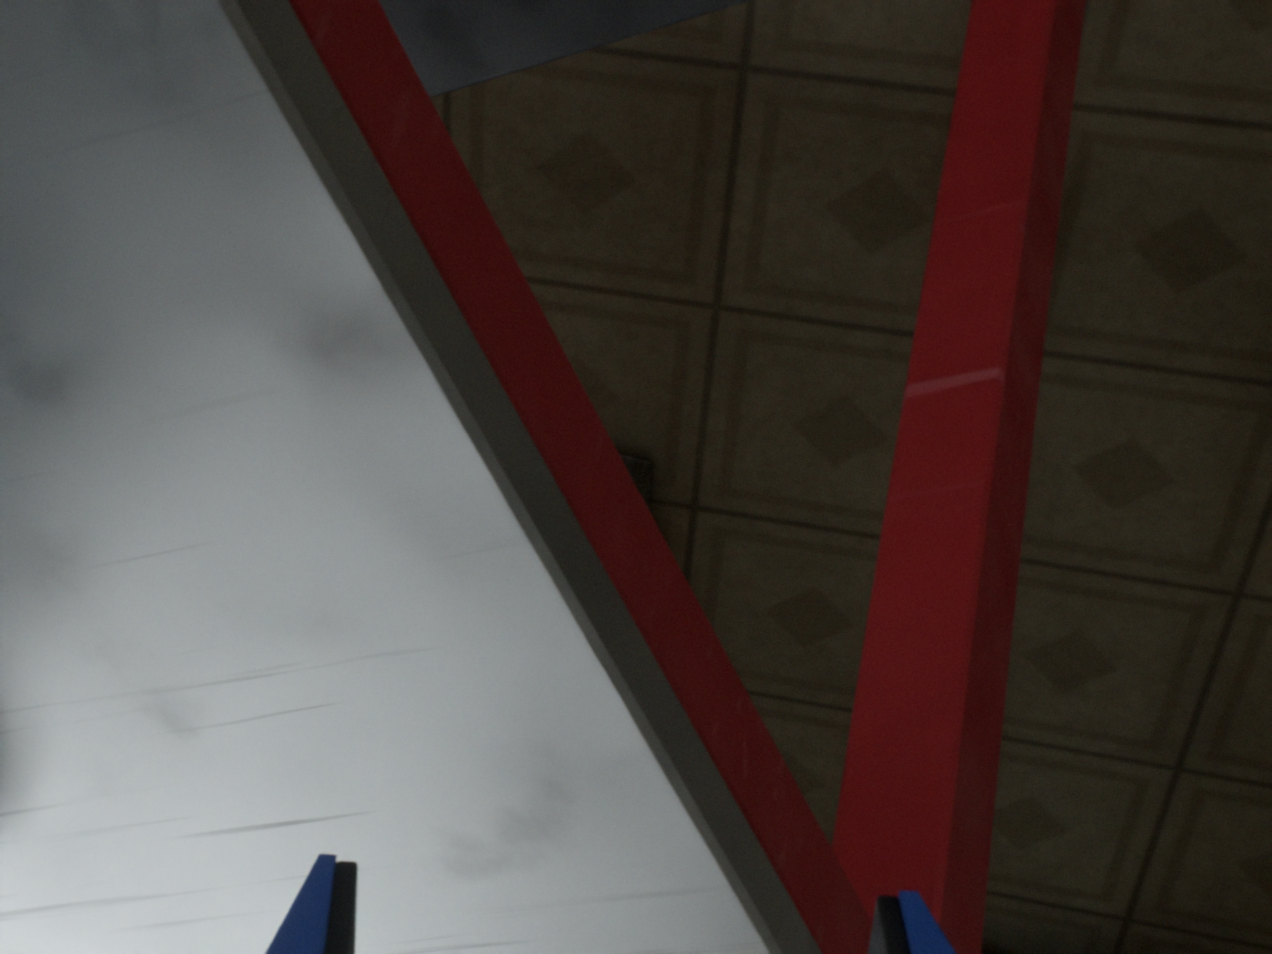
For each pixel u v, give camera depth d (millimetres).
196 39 354
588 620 422
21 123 374
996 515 658
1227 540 1371
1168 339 1286
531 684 435
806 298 1323
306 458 409
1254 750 1480
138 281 390
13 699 475
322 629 438
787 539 1451
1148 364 1300
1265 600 1395
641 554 450
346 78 379
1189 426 1322
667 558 460
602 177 1300
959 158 772
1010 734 1521
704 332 1356
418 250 387
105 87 365
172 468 419
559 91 1268
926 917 222
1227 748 1484
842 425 1379
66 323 401
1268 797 1505
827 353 1346
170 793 484
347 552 423
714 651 473
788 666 1527
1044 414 1340
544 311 1373
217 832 490
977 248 734
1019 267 721
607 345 1380
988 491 657
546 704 438
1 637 463
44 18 359
